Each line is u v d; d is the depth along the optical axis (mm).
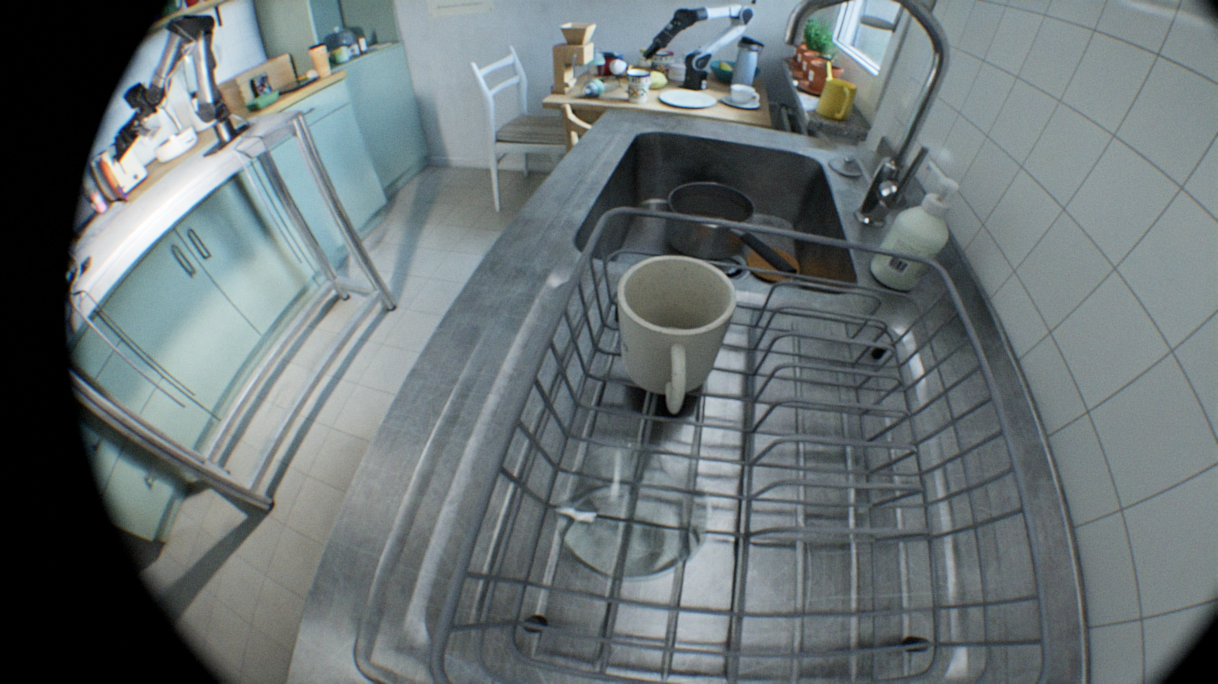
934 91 416
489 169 2279
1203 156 149
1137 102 206
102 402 301
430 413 311
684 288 332
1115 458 217
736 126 815
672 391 257
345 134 1371
